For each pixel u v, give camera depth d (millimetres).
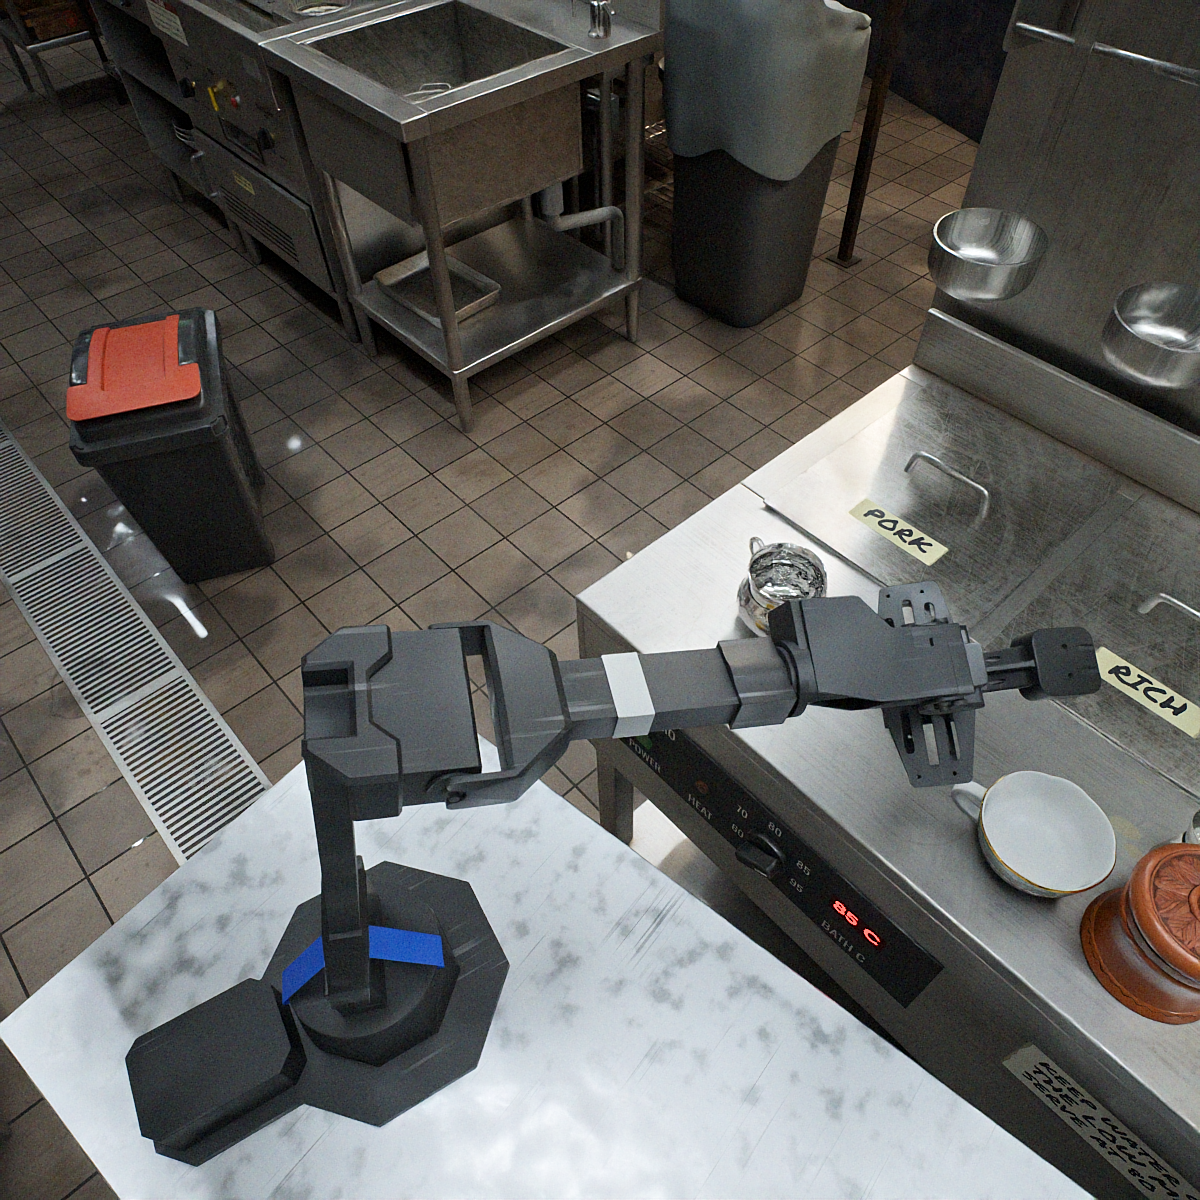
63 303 2709
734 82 2068
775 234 2384
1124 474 1026
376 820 866
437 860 839
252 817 869
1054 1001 663
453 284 2387
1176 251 888
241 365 2499
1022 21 797
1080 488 1002
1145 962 623
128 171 3261
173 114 2961
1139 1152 679
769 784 815
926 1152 685
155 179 3219
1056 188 941
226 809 1633
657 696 483
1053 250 979
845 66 2116
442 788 434
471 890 811
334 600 1950
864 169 2578
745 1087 715
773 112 2067
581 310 2313
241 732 1738
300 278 2785
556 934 794
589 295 2349
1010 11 3020
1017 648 605
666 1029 743
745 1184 673
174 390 1625
